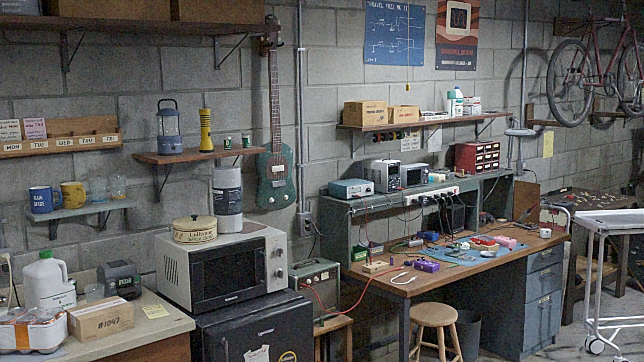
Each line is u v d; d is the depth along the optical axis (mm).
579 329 4198
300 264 3065
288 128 3141
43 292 2189
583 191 4876
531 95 4516
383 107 3312
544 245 3626
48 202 2320
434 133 3869
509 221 4116
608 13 5080
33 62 2330
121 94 2568
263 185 2991
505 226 4009
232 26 2426
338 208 3203
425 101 3781
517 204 4097
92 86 2482
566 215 4115
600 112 5068
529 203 4024
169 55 2675
